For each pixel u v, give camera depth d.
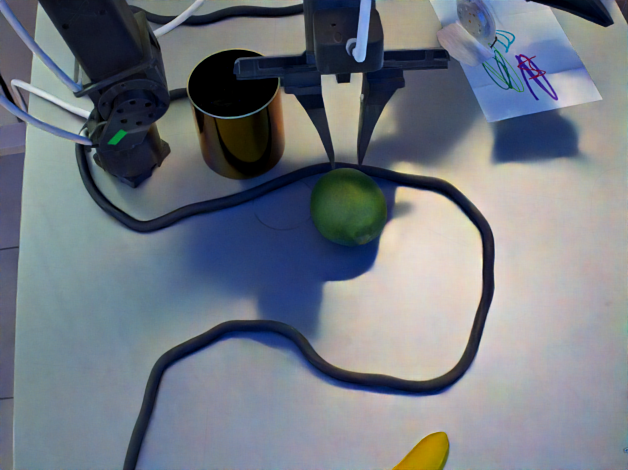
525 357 0.652
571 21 0.845
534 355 0.653
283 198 0.738
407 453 0.615
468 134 0.769
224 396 0.643
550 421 0.624
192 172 0.756
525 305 0.676
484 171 0.747
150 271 0.703
